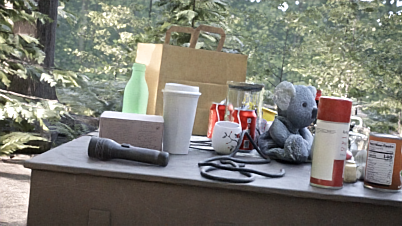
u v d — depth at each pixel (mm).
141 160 1320
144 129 1416
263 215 1222
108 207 1235
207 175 1229
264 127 1895
